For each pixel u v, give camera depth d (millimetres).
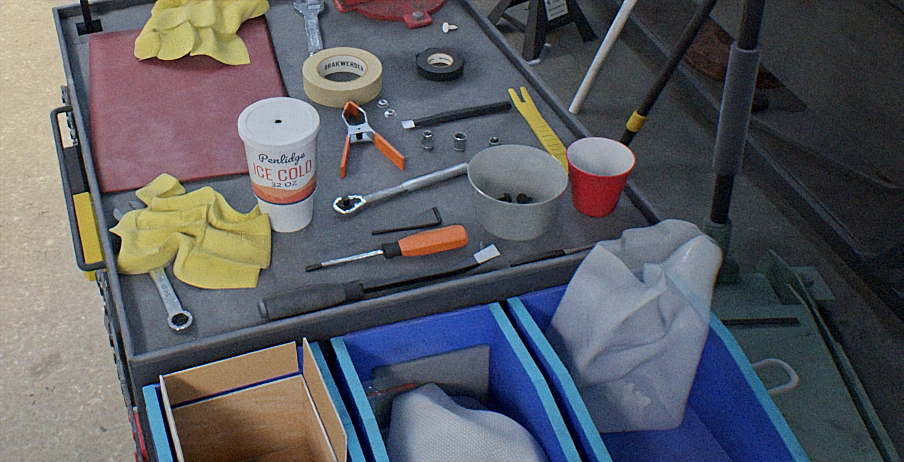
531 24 3392
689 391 1441
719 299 2479
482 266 1406
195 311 1378
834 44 2377
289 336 1335
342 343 1339
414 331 1369
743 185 2891
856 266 2530
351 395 1292
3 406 2475
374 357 1381
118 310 1357
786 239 2727
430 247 1414
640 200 1457
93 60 1851
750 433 1329
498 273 1361
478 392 1453
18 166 3167
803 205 2673
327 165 1590
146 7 1998
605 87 3274
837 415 2170
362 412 1257
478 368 1426
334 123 1671
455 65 1743
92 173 1577
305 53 1835
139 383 1317
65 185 1652
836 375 2219
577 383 1488
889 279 2436
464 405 1439
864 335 2484
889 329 2494
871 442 2130
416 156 1593
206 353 1315
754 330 2288
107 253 1440
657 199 2867
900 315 2424
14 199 3048
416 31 1866
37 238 2911
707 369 1383
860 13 2281
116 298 1373
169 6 1943
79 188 1786
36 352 2593
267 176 1411
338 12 1935
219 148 1624
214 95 1740
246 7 1888
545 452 1323
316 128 1387
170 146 1638
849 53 2336
